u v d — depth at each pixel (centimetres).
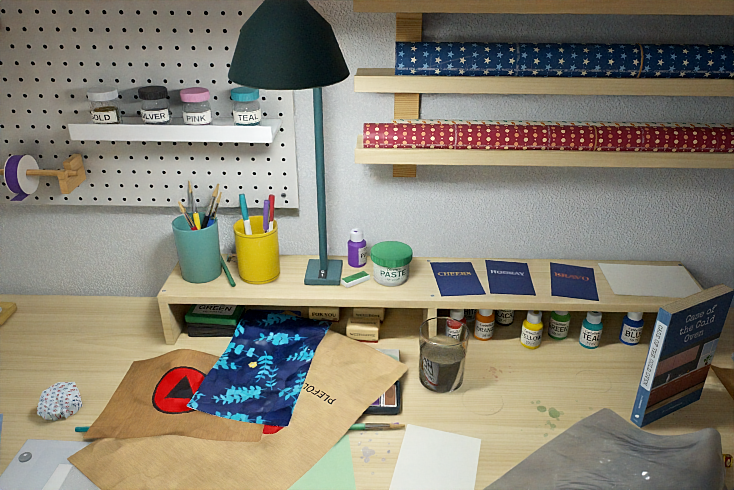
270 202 103.7
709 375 100.8
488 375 100.5
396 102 101.7
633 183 108.6
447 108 103.3
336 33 98.1
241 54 62.2
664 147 94.7
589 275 108.3
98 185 107.3
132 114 101.2
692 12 85.1
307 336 105.6
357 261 109.7
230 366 100.4
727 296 86.2
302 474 82.4
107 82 98.9
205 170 105.5
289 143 102.8
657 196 109.6
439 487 80.9
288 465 83.4
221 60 96.8
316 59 61.4
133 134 92.9
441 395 96.3
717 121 103.1
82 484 80.0
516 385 98.4
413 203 111.5
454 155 95.6
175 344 107.3
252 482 80.3
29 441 86.5
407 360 103.8
